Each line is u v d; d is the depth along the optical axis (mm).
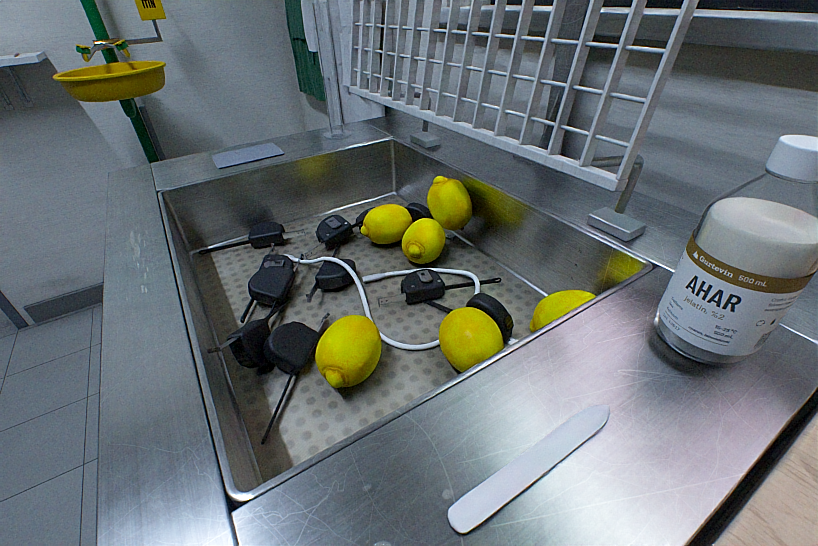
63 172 1528
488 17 716
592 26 336
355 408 446
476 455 264
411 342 526
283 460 398
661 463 254
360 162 830
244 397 462
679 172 555
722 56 467
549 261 569
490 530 227
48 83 1378
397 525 231
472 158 723
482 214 666
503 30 731
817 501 230
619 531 223
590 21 332
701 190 538
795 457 253
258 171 724
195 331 376
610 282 491
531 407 293
